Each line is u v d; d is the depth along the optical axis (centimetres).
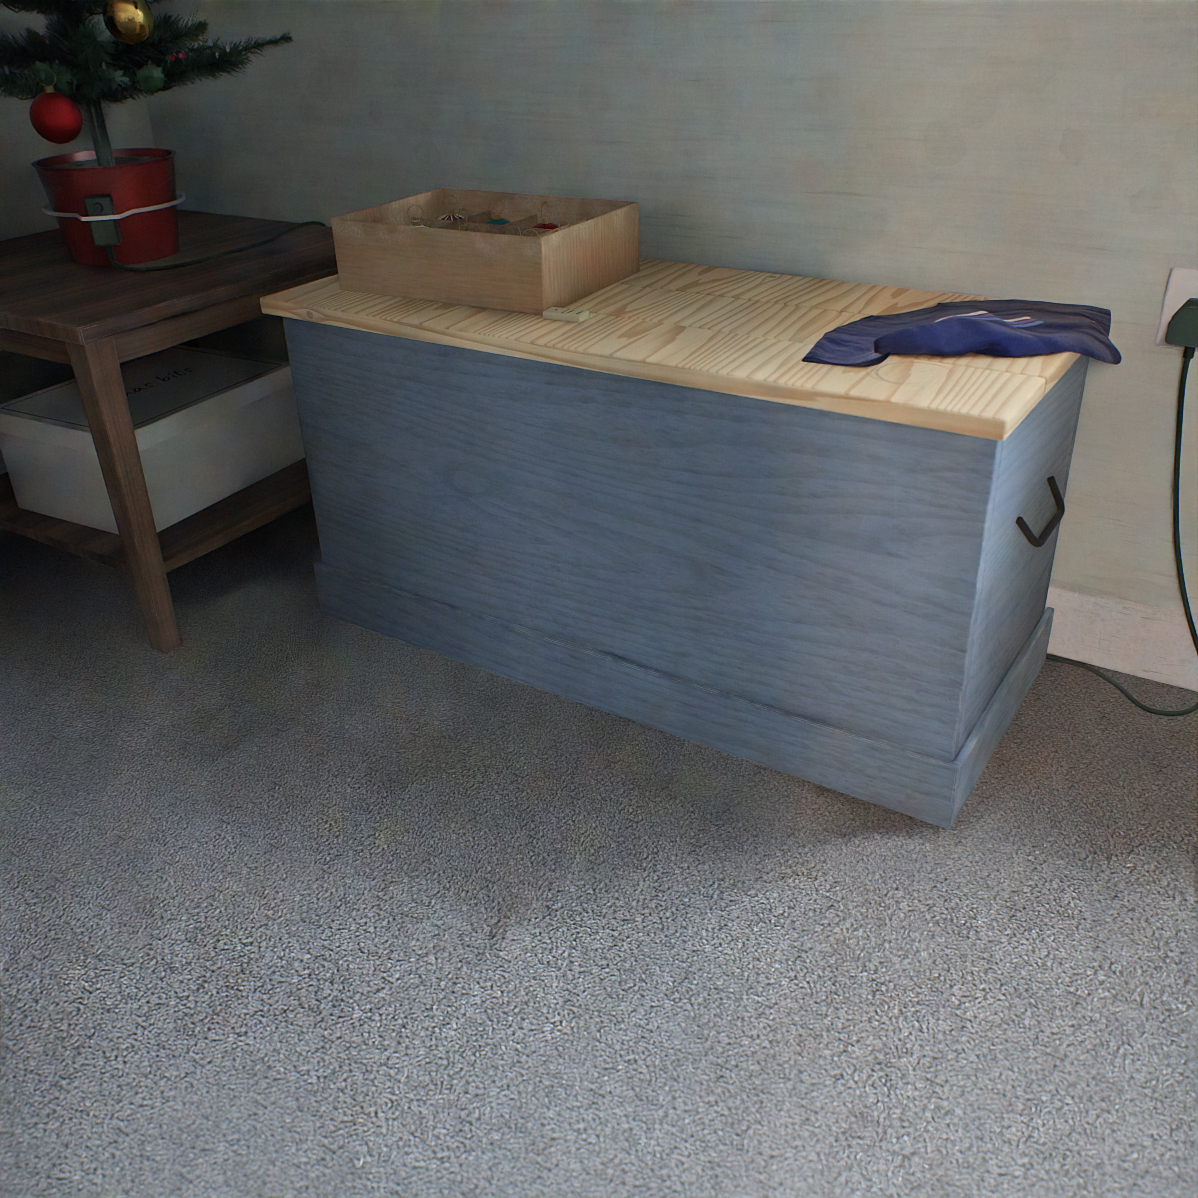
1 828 123.5
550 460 128.0
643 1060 94.9
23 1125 91.4
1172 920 106.6
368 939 107.7
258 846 119.7
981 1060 93.9
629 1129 89.4
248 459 172.8
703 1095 91.8
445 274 132.6
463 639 147.7
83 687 147.6
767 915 108.8
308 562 176.7
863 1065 93.8
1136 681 141.2
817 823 120.1
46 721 141.1
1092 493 136.8
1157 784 123.9
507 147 161.0
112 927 110.1
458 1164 87.2
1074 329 115.7
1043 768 126.9
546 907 110.6
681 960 104.3
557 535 132.3
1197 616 135.9
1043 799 122.3
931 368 108.1
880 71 129.7
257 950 106.9
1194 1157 85.8
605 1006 99.9
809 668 120.6
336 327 137.6
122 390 138.5
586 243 132.4
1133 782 124.3
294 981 103.5
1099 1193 83.6
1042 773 126.1
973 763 120.5
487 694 143.2
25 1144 89.9
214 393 165.4
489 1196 84.9
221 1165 87.8
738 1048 95.7
